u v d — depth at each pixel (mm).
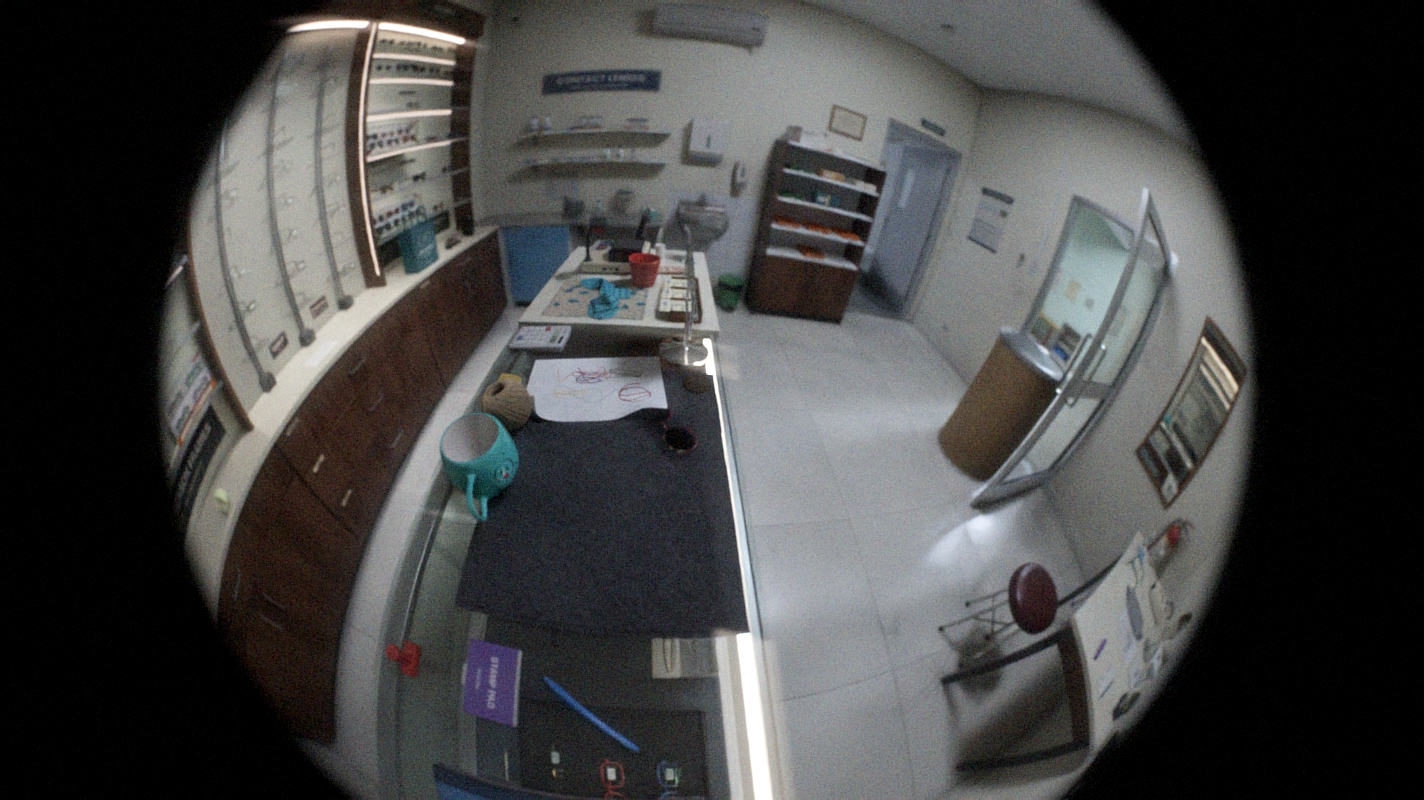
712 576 428
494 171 2274
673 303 985
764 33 1609
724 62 1904
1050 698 513
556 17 1424
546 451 553
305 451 623
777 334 2877
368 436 1035
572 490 504
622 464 559
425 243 1392
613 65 1844
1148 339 805
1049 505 1609
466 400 1806
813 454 1864
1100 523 1081
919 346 3181
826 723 774
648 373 757
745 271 3174
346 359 882
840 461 1842
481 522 424
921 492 1700
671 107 2151
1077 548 1223
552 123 2104
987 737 516
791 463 1796
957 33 1044
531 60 1667
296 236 548
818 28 1644
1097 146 794
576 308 959
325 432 750
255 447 375
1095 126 708
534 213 2559
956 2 668
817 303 3030
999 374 1523
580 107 2054
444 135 1517
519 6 1240
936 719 694
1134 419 933
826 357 2698
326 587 557
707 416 677
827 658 999
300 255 665
